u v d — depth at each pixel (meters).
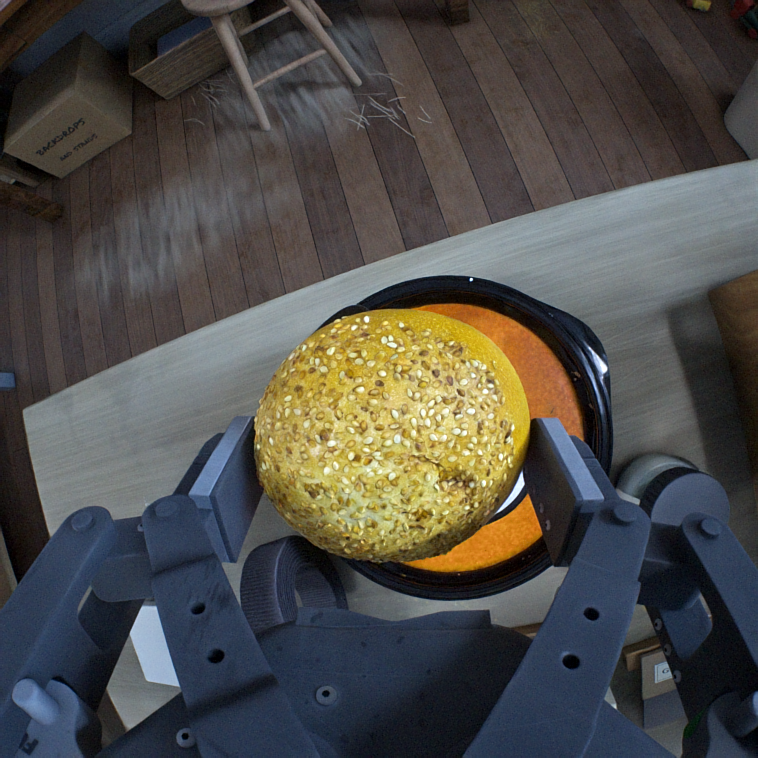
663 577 0.073
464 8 0.996
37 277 1.404
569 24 0.990
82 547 0.071
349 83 1.133
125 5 1.141
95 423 0.355
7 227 1.477
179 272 1.238
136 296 1.275
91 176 1.353
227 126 1.220
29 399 1.397
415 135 1.087
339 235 1.127
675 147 0.930
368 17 1.126
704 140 0.909
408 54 1.096
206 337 0.328
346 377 0.094
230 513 0.096
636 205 0.260
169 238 1.252
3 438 1.441
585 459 0.104
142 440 0.341
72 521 0.075
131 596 0.081
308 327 0.310
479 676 0.052
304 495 0.098
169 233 1.252
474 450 0.097
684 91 0.917
